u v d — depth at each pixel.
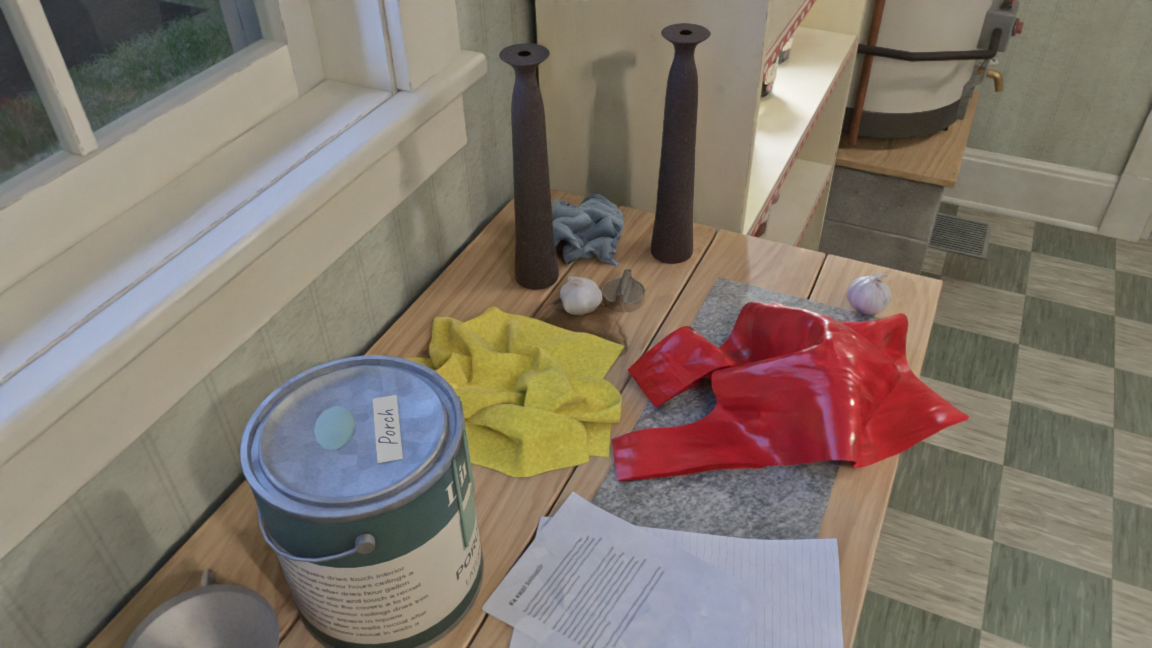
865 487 0.887
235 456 0.923
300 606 0.745
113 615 0.823
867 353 0.884
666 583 0.800
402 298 1.145
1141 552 1.864
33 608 0.738
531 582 0.805
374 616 0.709
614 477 0.897
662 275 1.155
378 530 0.645
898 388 0.988
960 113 2.326
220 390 0.876
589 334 1.060
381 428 0.696
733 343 1.039
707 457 0.896
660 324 1.086
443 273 1.164
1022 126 2.670
